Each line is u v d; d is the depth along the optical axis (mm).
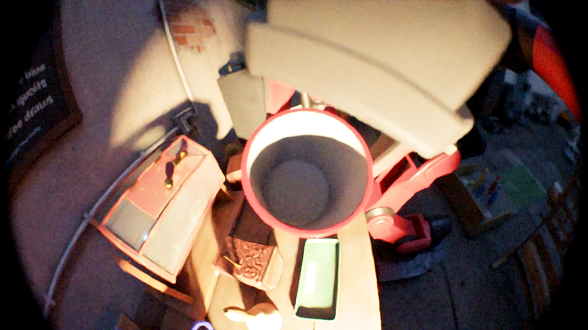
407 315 591
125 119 399
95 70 232
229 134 1146
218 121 1018
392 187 508
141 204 237
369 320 230
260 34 50
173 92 635
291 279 344
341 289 301
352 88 54
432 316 516
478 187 977
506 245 525
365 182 97
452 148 59
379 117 58
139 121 464
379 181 617
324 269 345
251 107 781
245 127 862
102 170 311
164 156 330
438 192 1184
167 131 613
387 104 52
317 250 388
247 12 1454
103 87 284
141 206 235
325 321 242
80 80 184
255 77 680
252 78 684
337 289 298
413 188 487
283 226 83
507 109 1412
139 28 355
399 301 678
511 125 1402
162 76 554
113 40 259
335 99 61
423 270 652
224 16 1006
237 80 700
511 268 377
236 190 641
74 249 158
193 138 786
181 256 278
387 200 549
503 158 1119
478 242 699
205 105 886
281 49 53
